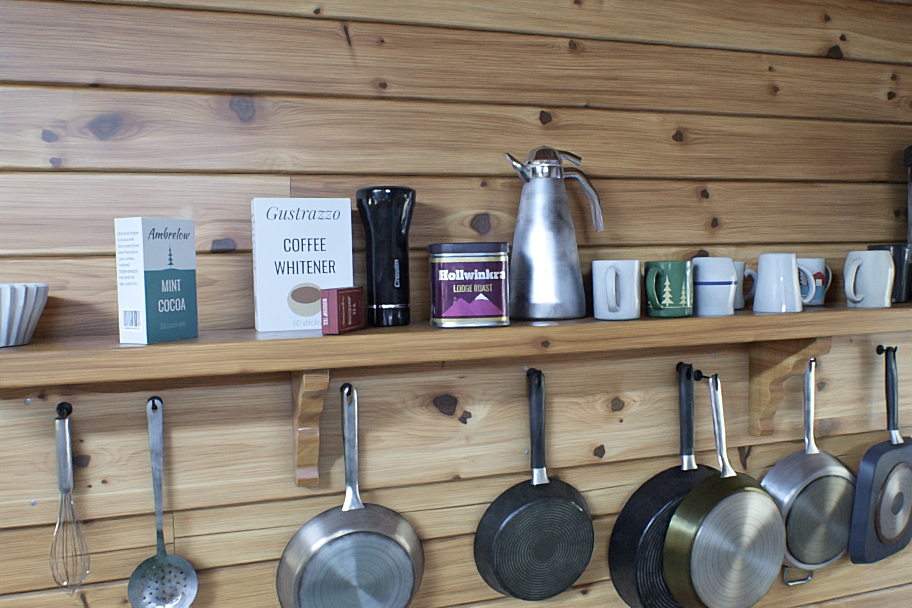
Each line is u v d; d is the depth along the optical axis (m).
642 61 1.475
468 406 1.374
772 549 1.460
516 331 1.175
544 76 1.414
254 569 1.291
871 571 1.708
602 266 1.261
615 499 1.498
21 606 1.183
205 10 1.236
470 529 1.408
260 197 1.268
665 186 1.501
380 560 1.283
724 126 1.537
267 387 1.265
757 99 1.559
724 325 1.290
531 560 1.381
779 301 1.355
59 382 0.984
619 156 1.468
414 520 1.374
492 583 1.394
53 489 1.172
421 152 1.348
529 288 1.293
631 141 1.474
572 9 1.425
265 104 1.264
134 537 1.231
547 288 1.285
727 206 1.547
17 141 1.154
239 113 1.252
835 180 1.631
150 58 1.207
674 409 1.506
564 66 1.425
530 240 1.300
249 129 1.258
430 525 1.384
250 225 1.265
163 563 1.219
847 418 1.641
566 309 1.289
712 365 1.529
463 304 1.175
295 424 1.236
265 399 1.265
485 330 1.160
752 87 1.554
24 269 1.165
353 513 1.286
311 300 1.211
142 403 1.207
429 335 1.133
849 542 1.579
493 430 1.391
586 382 1.444
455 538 1.402
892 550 1.648
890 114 1.668
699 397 1.523
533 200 1.307
